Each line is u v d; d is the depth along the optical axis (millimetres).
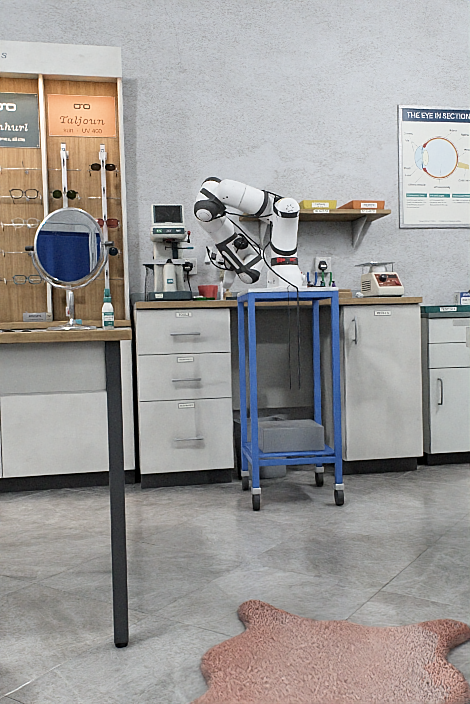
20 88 3536
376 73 3926
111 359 1606
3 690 1458
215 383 3235
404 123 3958
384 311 3378
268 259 3839
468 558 2188
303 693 1375
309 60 3852
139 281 3711
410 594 1908
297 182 3858
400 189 3958
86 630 1732
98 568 2179
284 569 2123
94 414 3254
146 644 1645
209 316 3222
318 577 2049
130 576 2100
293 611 1811
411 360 3414
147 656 1585
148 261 3717
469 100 4034
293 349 3828
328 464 3711
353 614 1784
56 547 2404
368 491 3089
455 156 4021
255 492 2805
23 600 1939
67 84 3578
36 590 2010
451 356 3566
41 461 3215
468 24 4020
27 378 1581
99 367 1610
